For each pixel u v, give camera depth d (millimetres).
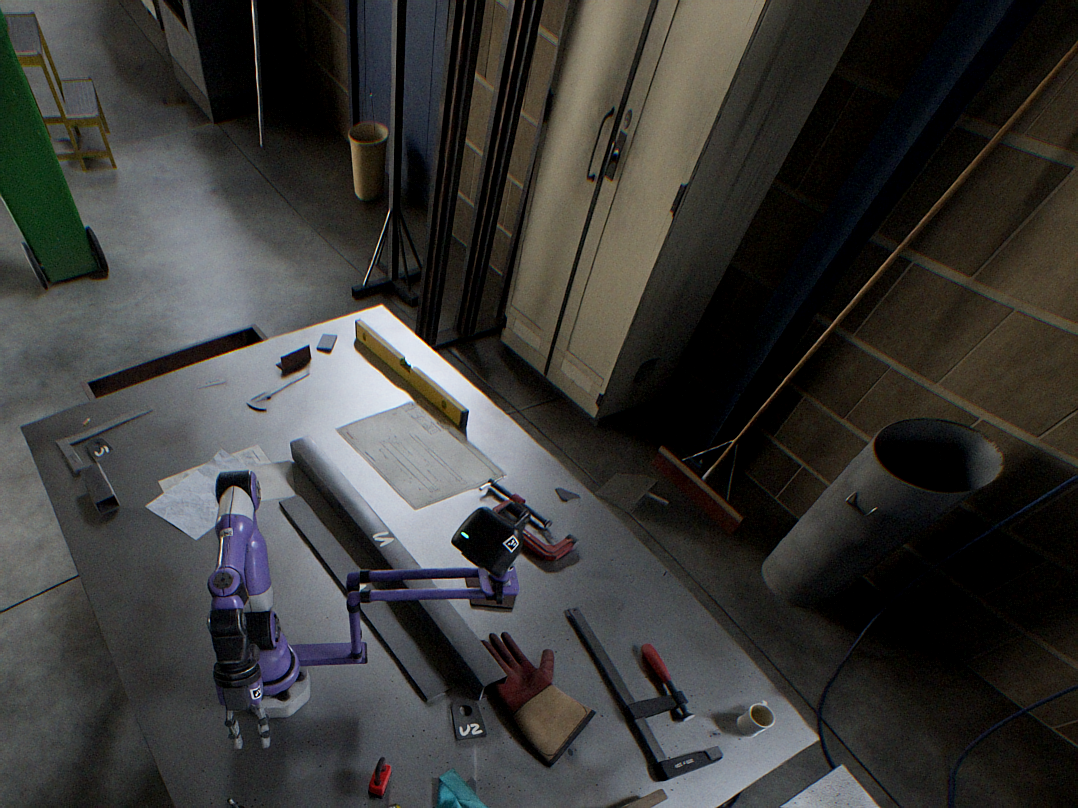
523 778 1037
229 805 1028
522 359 2864
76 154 3718
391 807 1011
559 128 2092
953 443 1796
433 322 2752
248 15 3754
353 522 1207
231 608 714
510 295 2647
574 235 2205
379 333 1580
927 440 1826
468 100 2018
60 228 3090
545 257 2374
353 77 3603
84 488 1350
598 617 1167
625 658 1129
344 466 1348
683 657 1129
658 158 1850
